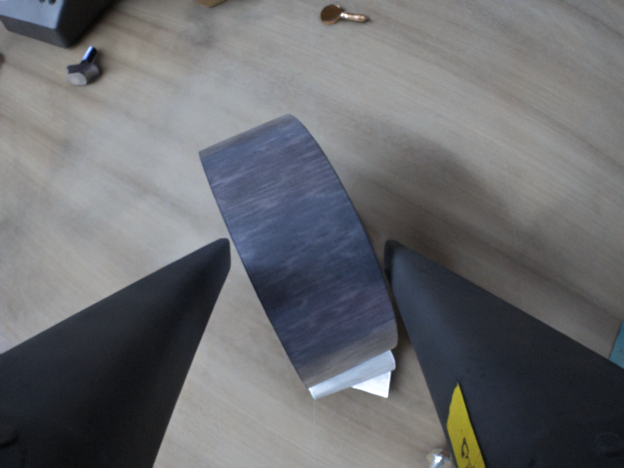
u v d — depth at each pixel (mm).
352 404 219
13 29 318
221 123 277
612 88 277
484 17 301
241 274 244
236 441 215
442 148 264
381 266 242
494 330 85
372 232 249
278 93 282
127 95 289
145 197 262
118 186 266
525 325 87
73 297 244
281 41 297
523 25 298
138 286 109
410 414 216
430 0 308
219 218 255
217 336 234
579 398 59
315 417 218
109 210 261
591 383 62
